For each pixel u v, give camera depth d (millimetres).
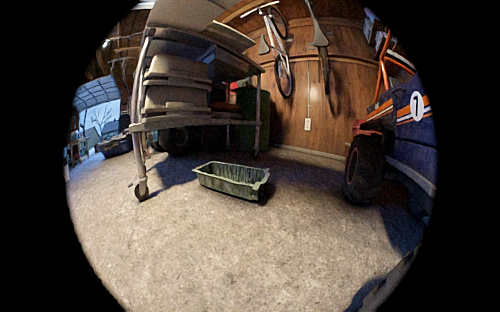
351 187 419
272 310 115
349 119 1154
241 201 547
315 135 1556
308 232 350
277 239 336
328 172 927
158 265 172
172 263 200
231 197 575
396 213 234
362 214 362
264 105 1470
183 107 513
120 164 878
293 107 1665
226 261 253
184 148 1337
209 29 399
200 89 590
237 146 1704
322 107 1386
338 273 163
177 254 236
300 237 333
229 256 271
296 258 257
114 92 1498
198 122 628
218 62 641
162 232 295
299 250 283
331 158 1462
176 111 489
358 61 712
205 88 587
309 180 777
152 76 319
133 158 1163
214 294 150
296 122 1700
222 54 595
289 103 1687
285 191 641
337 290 113
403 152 127
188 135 1376
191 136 1411
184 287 145
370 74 672
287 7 705
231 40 552
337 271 171
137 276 95
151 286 97
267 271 226
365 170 335
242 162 1141
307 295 136
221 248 295
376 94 332
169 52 467
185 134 1356
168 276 156
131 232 225
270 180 778
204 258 250
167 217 374
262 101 1435
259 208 500
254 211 480
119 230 193
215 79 967
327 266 201
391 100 162
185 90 513
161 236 277
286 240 329
